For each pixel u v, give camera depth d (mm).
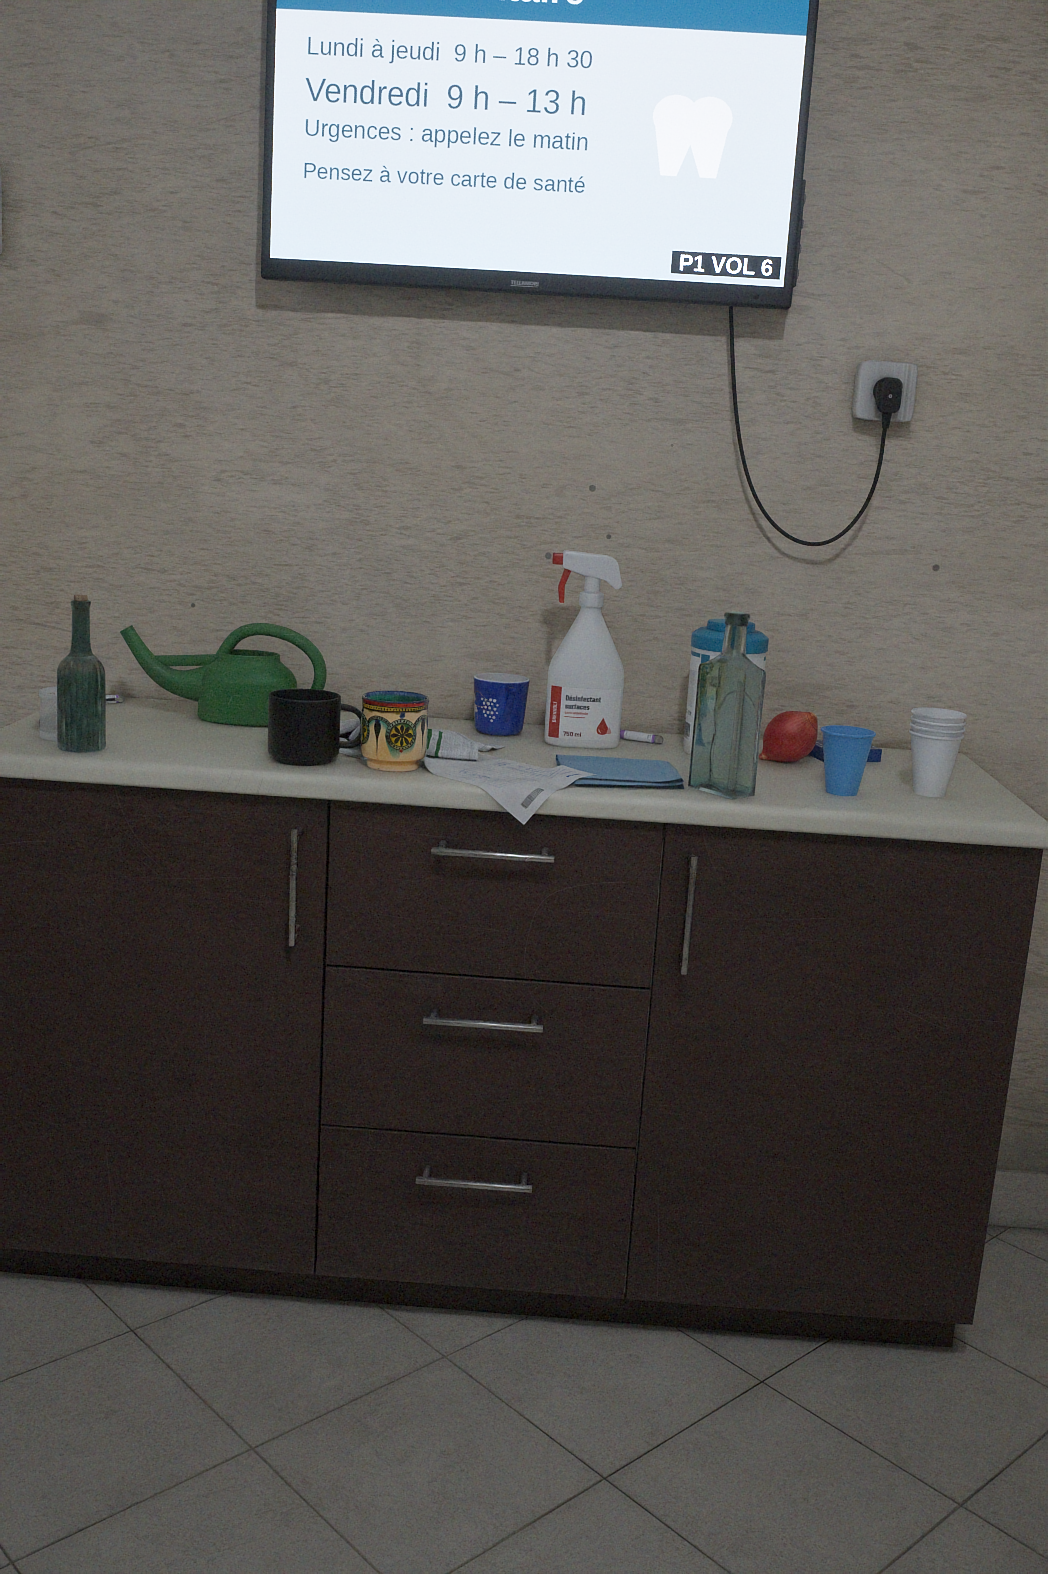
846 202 2022
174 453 2140
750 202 1957
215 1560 1547
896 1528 1655
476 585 2163
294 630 2190
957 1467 1764
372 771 1823
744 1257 1917
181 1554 1552
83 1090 1907
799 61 1915
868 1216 1896
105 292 2094
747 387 2083
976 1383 1932
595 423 2104
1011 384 2066
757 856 1797
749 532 2128
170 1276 2040
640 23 1914
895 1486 1725
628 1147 1897
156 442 2138
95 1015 1883
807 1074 1857
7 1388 1803
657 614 2160
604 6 1911
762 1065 1857
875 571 2132
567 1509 1656
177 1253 1954
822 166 2013
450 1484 1685
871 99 1991
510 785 1788
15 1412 1760
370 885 1827
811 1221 1901
